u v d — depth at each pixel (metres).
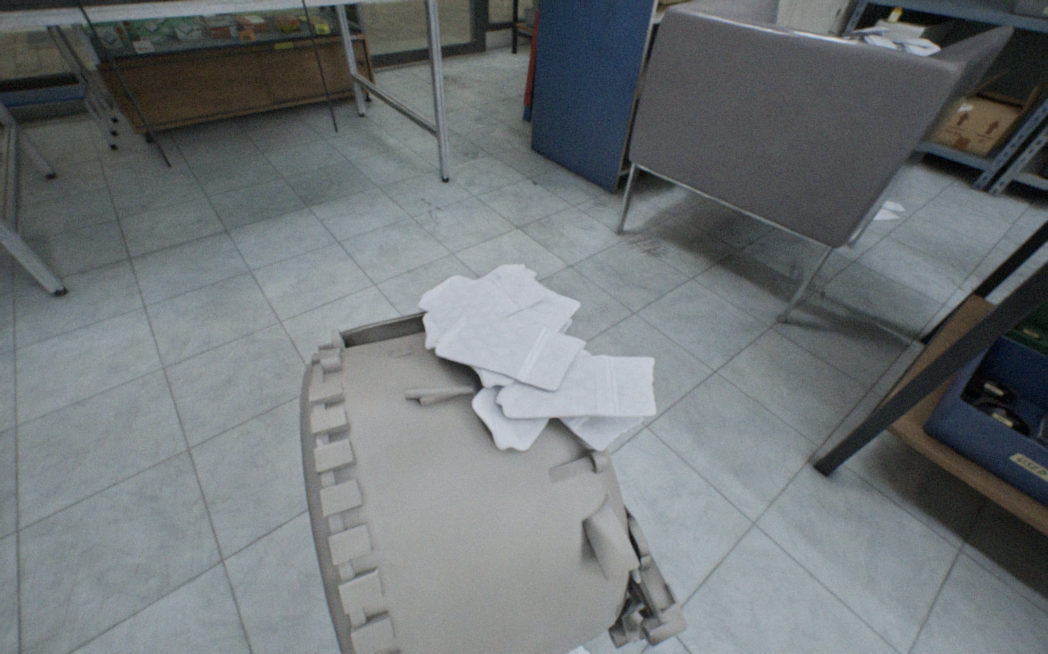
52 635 0.743
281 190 1.814
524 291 0.555
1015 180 2.189
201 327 1.255
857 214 1.072
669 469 1.007
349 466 0.429
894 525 0.938
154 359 1.167
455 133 2.302
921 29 2.023
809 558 0.883
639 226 1.736
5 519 0.870
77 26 1.707
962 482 1.016
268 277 1.422
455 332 0.510
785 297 1.463
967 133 2.077
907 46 1.749
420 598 0.410
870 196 1.036
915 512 0.960
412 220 1.697
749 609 0.815
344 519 0.407
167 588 0.799
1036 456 0.742
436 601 0.414
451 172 1.991
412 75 2.954
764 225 1.783
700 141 1.260
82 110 2.284
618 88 1.651
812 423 1.113
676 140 1.311
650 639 0.480
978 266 1.641
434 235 1.631
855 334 1.351
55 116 2.237
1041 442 0.861
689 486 0.980
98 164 1.903
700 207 1.864
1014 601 0.844
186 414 1.054
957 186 2.113
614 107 1.702
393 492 0.425
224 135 2.164
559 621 0.472
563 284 1.462
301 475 0.960
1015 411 0.912
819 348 1.302
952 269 1.620
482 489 0.444
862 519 0.944
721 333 1.329
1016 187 2.133
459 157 2.103
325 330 1.268
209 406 1.072
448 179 1.917
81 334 1.217
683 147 1.306
